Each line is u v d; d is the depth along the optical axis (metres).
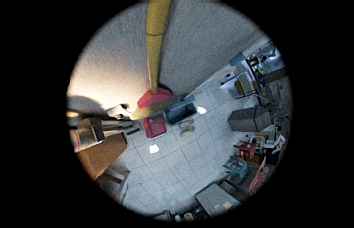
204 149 1.186
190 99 0.847
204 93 1.375
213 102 1.410
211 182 1.108
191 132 1.129
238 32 0.128
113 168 0.672
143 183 0.768
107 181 0.425
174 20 0.083
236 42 0.181
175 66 0.251
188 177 1.004
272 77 1.539
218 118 1.388
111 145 0.488
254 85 2.361
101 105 0.222
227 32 0.131
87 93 0.120
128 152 0.822
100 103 0.206
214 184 1.026
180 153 1.052
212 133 1.288
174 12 0.066
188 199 0.889
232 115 1.442
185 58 0.224
